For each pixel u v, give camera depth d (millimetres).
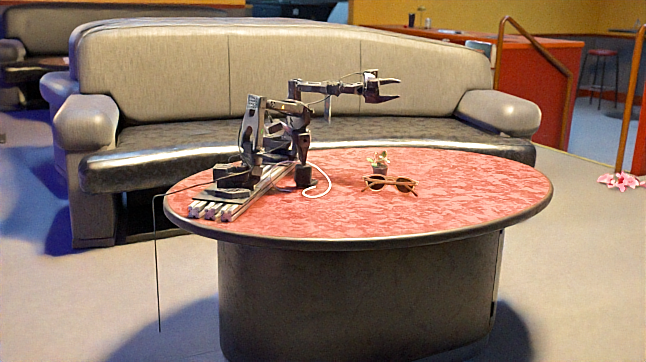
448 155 2221
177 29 3021
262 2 16915
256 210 1613
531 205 1707
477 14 8271
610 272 2588
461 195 1777
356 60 3281
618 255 2762
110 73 2901
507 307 2273
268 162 1930
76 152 2558
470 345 1923
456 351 1898
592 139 6612
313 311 1621
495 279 1918
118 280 2406
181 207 1622
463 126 3178
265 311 1639
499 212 1645
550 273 2564
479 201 1729
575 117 7822
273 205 1654
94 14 6024
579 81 8531
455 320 1844
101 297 2271
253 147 1595
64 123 2502
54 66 4490
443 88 3353
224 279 1727
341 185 1842
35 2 6031
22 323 2084
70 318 2122
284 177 1907
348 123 3189
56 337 2006
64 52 5989
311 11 16251
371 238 1450
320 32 3232
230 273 1689
